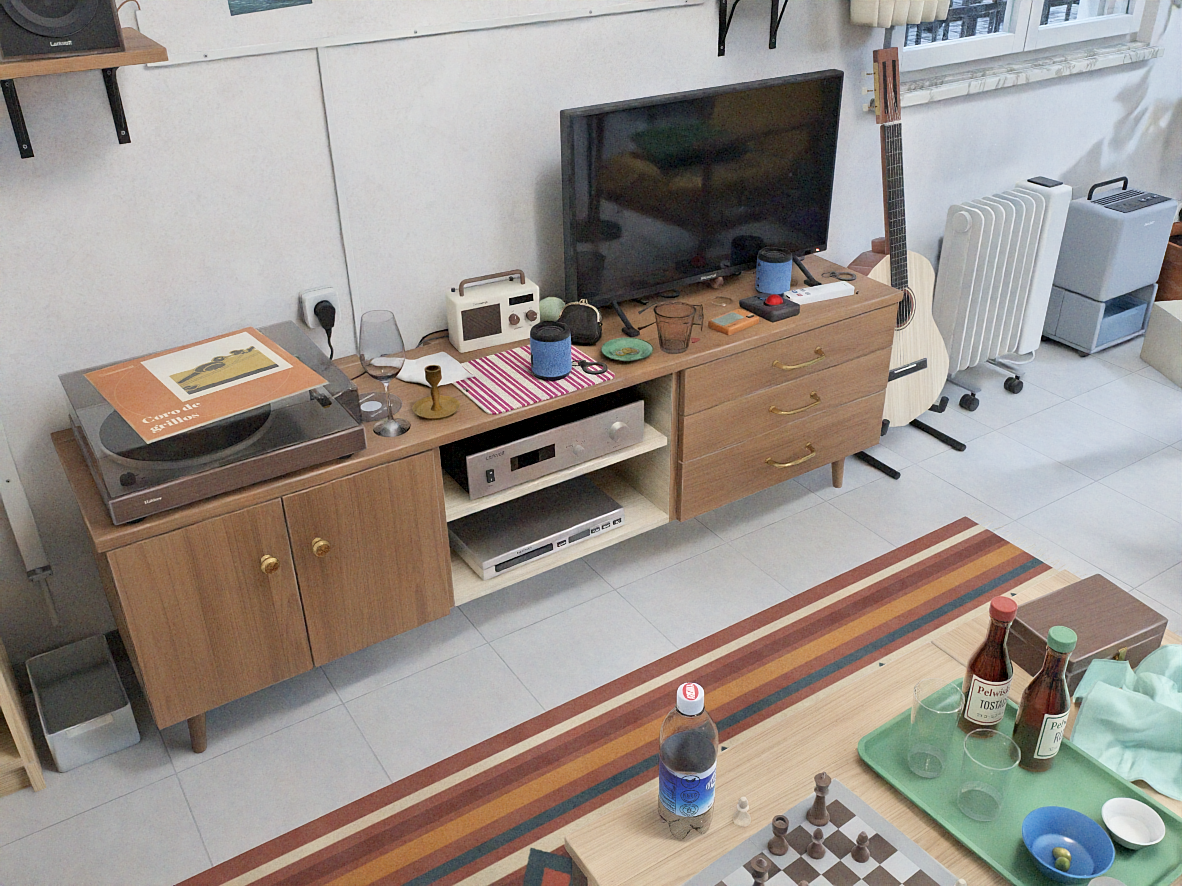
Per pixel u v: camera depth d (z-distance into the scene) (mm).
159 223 1950
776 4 2502
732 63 2508
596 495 2419
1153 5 3326
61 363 1958
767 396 2427
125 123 1846
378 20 2014
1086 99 3306
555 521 2331
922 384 2961
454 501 2139
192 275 2022
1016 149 3220
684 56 2426
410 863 1816
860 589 2445
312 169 2064
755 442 2471
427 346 2304
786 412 2431
